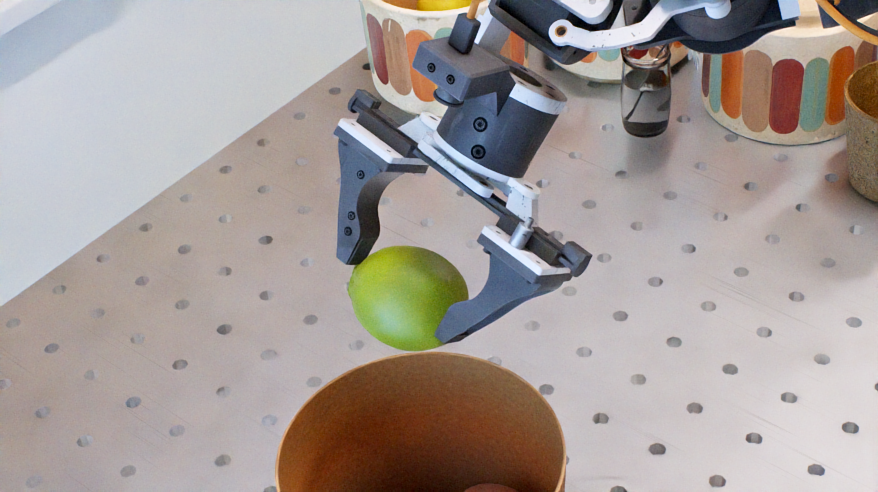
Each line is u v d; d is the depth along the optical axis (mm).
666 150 1375
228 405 1180
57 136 1602
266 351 1223
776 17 815
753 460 1097
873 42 762
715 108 1393
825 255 1253
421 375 1006
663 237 1286
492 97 795
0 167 1558
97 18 1581
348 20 1902
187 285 1289
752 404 1137
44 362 1232
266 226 1339
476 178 825
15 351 1245
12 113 1543
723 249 1269
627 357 1184
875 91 1306
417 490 1060
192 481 1124
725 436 1116
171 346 1234
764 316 1206
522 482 1020
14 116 1546
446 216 1330
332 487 1017
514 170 826
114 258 1323
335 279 1280
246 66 1788
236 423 1165
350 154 873
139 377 1211
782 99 1335
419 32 1355
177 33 1679
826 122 1351
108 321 1263
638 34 768
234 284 1285
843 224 1280
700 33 816
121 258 1323
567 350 1195
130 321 1261
